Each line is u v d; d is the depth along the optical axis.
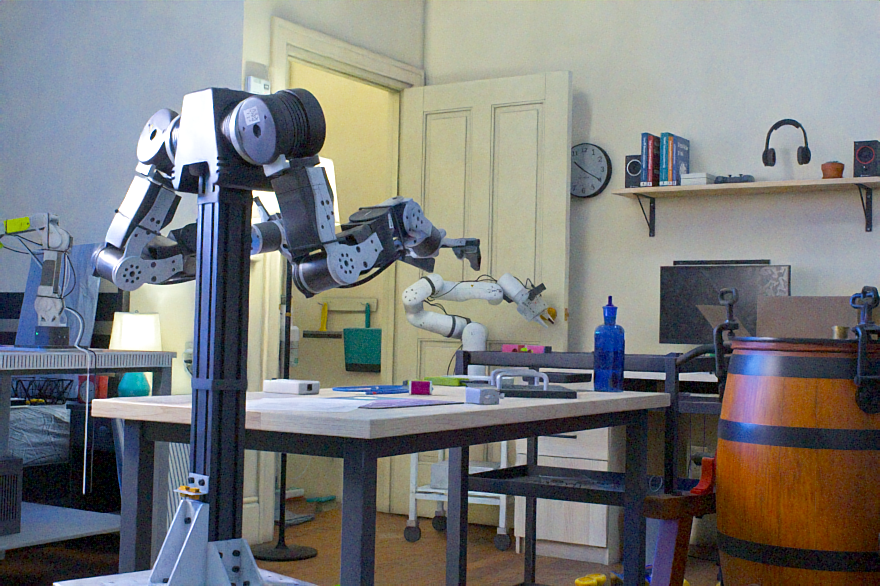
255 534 4.823
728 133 5.088
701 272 4.887
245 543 1.825
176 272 2.006
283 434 1.965
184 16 4.976
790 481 2.290
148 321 4.766
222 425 1.821
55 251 3.625
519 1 5.655
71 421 4.651
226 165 1.829
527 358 3.135
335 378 6.108
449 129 5.610
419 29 5.893
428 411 2.019
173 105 4.983
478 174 5.501
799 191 4.898
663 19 5.269
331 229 1.737
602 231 5.371
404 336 5.686
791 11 4.973
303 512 5.687
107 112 5.188
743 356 2.423
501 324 5.393
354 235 1.777
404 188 5.730
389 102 5.859
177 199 1.979
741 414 2.390
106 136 5.184
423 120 5.693
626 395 2.708
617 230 5.333
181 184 1.893
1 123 5.555
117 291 5.100
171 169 1.954
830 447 2.270
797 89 4.943
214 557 1.784
